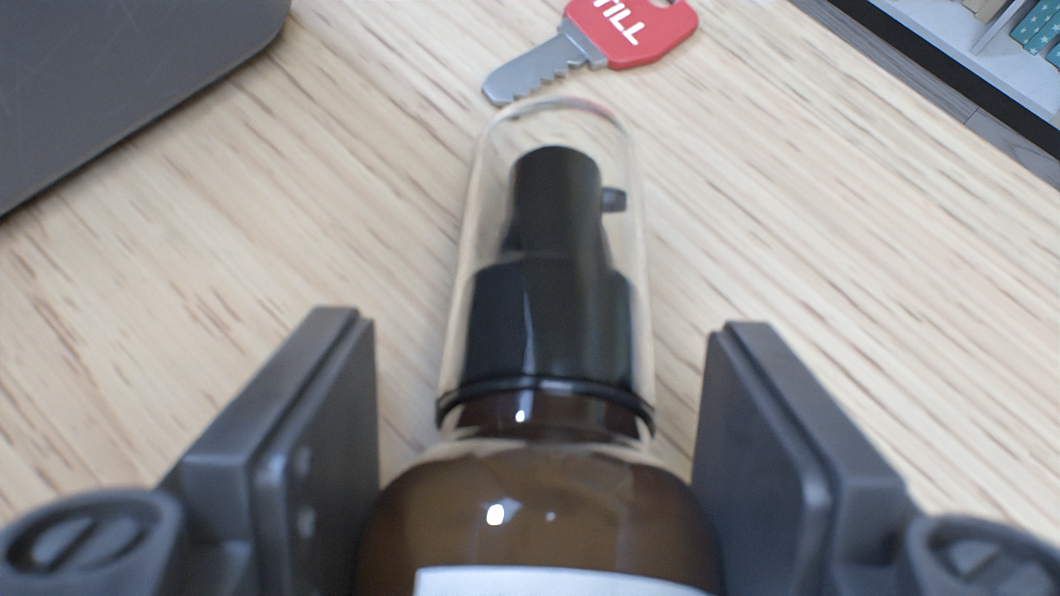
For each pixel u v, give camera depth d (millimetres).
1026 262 142
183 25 122
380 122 144
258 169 137
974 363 133
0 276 125
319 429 71
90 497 57
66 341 122
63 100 115
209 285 127
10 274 126
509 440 82
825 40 161
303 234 133
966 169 150
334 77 147
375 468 99
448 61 151
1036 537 57
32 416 117
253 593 61
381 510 83
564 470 77
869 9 1384
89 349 121
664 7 158
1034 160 1317
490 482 76
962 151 152
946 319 136
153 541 52
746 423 78
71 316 123
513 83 147
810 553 62
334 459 77
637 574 73
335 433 77
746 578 76
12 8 101
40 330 122
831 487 61
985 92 1331
